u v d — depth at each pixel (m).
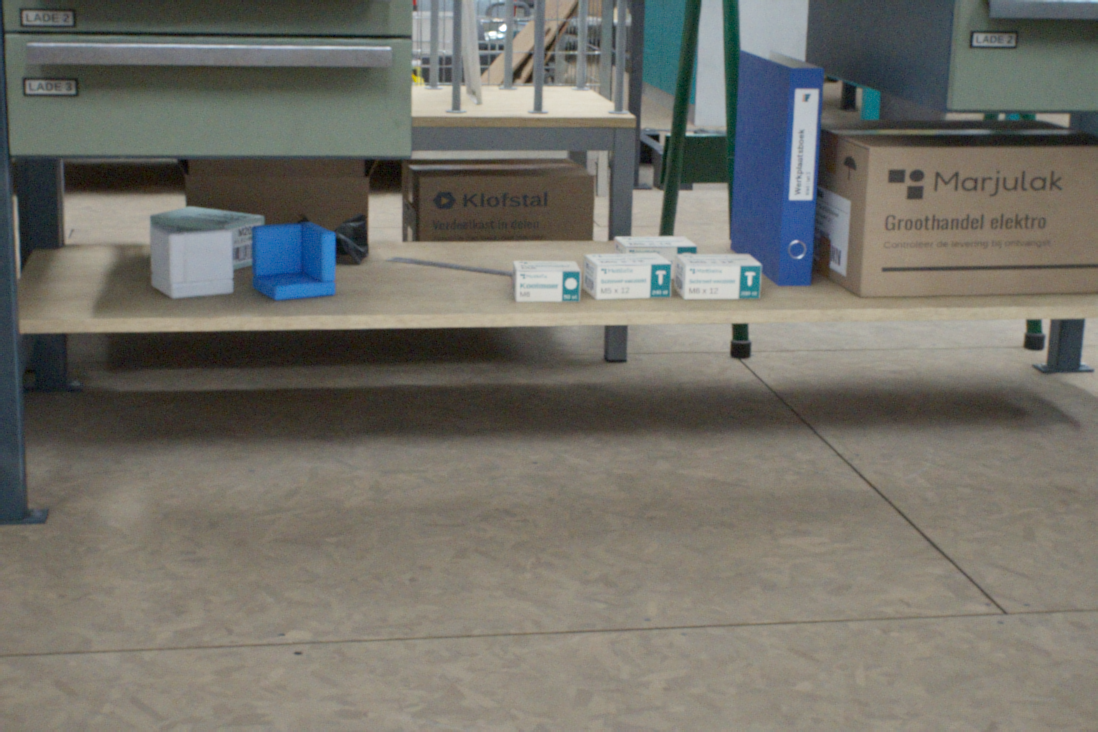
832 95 7.404
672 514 2.443
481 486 2.535
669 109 6.806
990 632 2.082
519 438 2.757
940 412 2.953
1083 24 2.397
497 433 2.779
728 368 3.187
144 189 4.813
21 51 2.188
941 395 3.053
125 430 2.745
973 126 2.891
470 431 2.786
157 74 2.220
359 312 2.516
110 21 2.196
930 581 2.231
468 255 2.915
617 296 2.636
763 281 2.781
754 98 2.866
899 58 2.571
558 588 2.178
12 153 2.215
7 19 2.177
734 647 2.023
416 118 3.046
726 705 1.879
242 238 2.769
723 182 3.585
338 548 2.288
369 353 3.224
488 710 1.854
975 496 2.548
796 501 2.508
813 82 2.683
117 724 1.802
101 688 1.880
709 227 4.490
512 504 2.466
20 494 2.330
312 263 2.622
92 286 2.630
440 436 2.757
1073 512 2.493
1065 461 2.716
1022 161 2.682
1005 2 2.337
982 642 2.054
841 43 2.813
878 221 2.661
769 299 2.661
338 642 2.013
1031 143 2.713
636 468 2.631
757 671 1.962
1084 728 1.849
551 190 3.236
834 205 2.777
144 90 2.223
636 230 4.427
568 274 2.600
